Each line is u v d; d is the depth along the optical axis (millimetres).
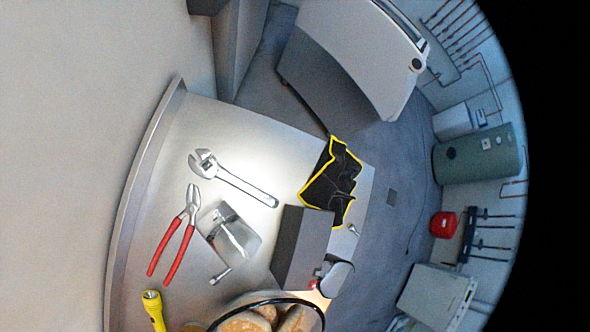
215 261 323
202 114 359
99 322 224
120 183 276
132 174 280
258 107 1299
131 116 245
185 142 351
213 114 360
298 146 357
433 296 544
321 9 505
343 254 330
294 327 193
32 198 93
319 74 874
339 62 679
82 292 180
